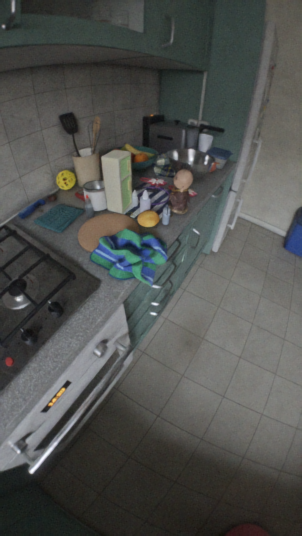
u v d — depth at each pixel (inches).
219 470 29.40
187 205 29.29
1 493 14.16
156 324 54.89
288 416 35.95
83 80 25.34
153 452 33.08
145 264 21.83
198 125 43.16
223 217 60.68
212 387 43.19
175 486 27.50
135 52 17.90
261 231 83.98
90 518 21.23
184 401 41.14
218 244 68.77
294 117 49.61
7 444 10.92
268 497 22.73
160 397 41.87
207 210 45.54
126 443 34.35
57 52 13.29
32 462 13.15
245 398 40.66
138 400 41.30
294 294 61.32
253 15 18.89
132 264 20.88
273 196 74.51
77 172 31.66
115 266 20.44
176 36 20.36
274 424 35.21
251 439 33.58
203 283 64.46
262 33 21.36
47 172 30.21
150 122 39.31
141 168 35.93
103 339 20.11
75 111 28.05
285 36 31.22
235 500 23.75
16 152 23.59
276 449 30.81
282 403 38.52
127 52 17.61
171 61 24.43
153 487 27.42
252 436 34.05
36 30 8.22
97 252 22.54
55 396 15.59
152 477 29.06
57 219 26.75
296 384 41.34
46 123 25.07
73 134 29.10
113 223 26.16
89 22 10.71
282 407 37.81
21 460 13.82
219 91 35.67
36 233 25.44
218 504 23.62
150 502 24.90
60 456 30.75
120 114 36.93
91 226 25.73
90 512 22.30
